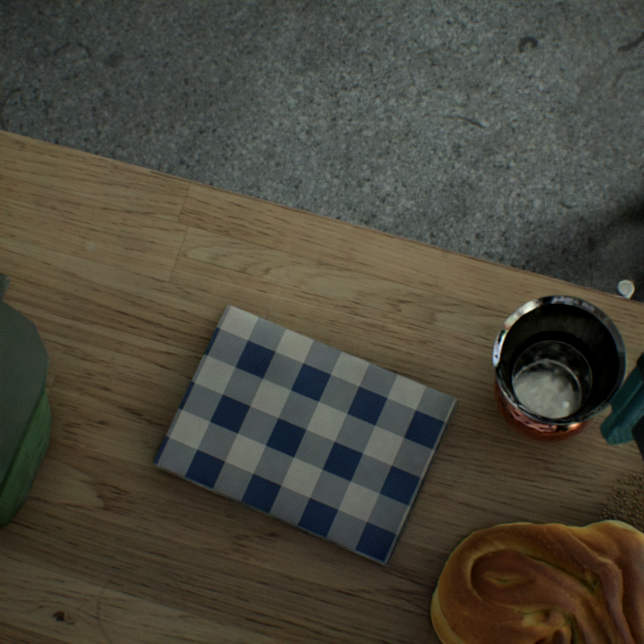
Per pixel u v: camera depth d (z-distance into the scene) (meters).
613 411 0.904
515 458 1.092
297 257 1.135
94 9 2.197
